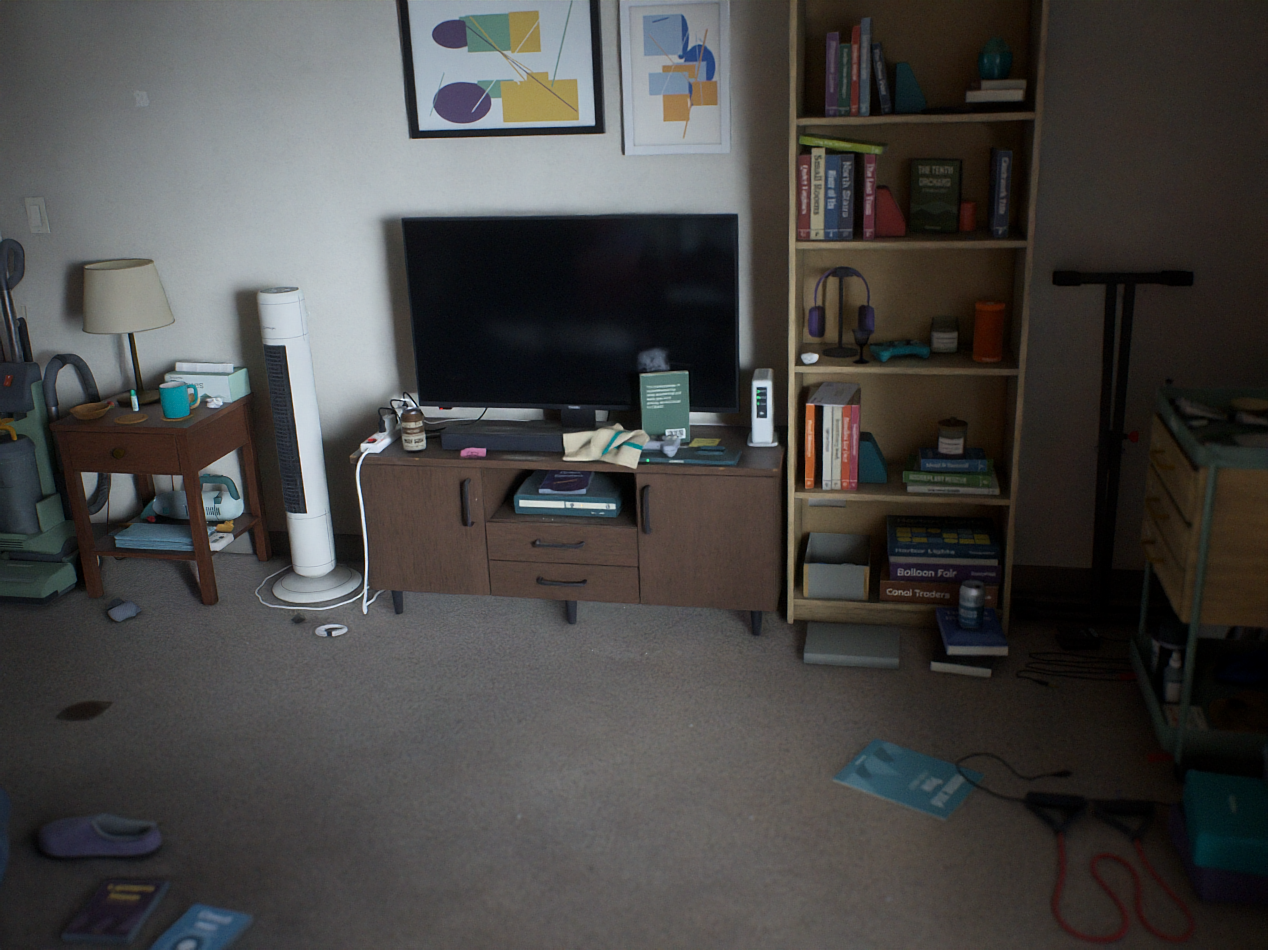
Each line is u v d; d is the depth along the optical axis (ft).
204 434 12.290
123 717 10.398
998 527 11.906
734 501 10.838
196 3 11.968
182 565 13.579
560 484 11.556
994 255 11.105
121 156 12.649
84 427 12.089
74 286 13.249
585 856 8.349
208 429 12.359
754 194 11.451
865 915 7.675
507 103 11.577
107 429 12.041
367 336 12.725
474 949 7.512
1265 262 10.732
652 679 10.690
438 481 11.380
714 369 11.347
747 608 11.144
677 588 11.225
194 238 12.775
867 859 8.205
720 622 11.714
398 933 7.676
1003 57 9.959
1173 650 9.351
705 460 10.806
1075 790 8.872
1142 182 10.731
